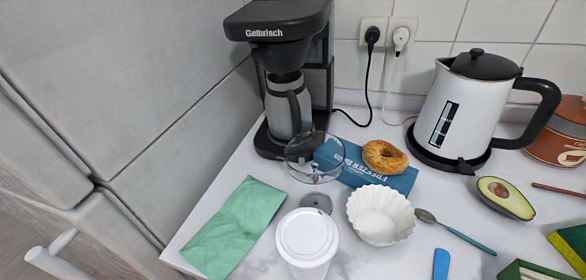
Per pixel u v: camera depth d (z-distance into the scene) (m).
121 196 0.410
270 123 0.599
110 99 0.366
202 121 0.576
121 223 0.415
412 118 0.693
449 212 0.465
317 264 0.313
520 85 0.427
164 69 0.450
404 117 0.700
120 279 0.789
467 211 0.463
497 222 0.441
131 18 0.377
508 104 0.617
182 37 0.479
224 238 0.453
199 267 0.435
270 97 0.554
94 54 0.337
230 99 0.673
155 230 0.490
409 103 0.700
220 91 0.624
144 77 0.414
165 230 0.515
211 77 0.582
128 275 0.598
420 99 0.681
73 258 1.043
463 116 0.467
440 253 0.405
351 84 0.744
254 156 0.642
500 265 0.388
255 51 0.436
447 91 0.471
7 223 0.827
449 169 0.529
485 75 0.420
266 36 0.416
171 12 0.445
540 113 0.431
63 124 0.315
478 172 0.528
